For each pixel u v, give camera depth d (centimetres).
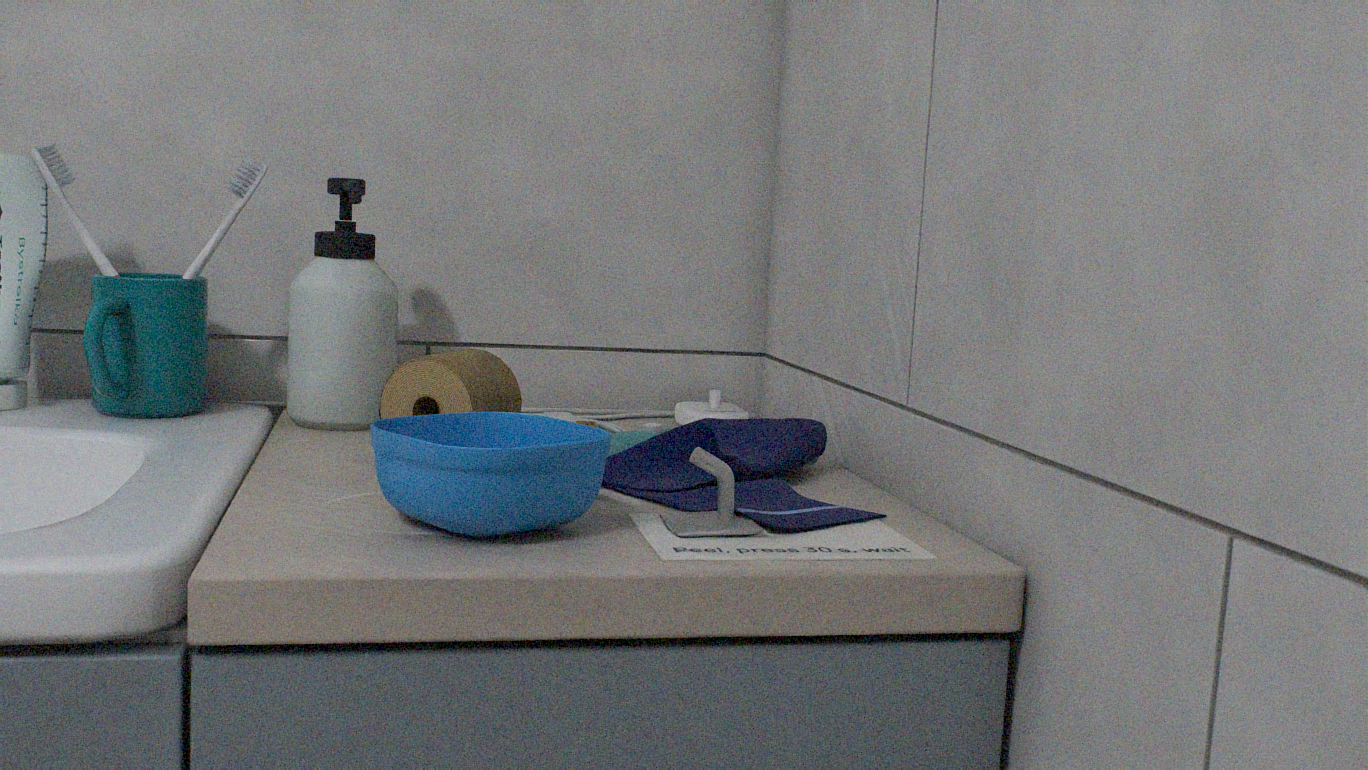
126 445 78.1
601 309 100.7
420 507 59.1
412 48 95.1
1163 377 50.2
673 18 98.9
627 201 100.0
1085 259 56.0
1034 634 59.6
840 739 59.2
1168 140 50.3
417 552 56.9
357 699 54.1
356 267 86.9
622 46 98.4
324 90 94.2
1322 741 41.2
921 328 73.1
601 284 100.4
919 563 59.8
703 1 99.3
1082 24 56.8
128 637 52.4
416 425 65.0
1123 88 53.5
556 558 57.2
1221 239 46.9
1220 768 46.2
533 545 59.2
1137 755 51.3
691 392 103.1
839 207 87.1
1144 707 50.9
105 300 82.1
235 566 53.1
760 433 78.3
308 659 53.5
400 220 96.5
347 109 94.7
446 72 95.8
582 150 98.7
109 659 51.8
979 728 60.7
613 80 98.6
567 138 98.4
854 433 83.2
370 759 54.6
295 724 53.7
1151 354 51.0
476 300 98.5
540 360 100.2
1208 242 47.6
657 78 99.3
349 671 53.9
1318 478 41.7
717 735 57.9
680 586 56.1
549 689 55.9
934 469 70.9
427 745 55.0
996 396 63.9
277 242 94.8
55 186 85.0
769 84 101.2
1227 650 46.0
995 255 64.4
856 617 58.1
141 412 85.1
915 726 59.9
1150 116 51.5
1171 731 49.1
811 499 72.0
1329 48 41.7
